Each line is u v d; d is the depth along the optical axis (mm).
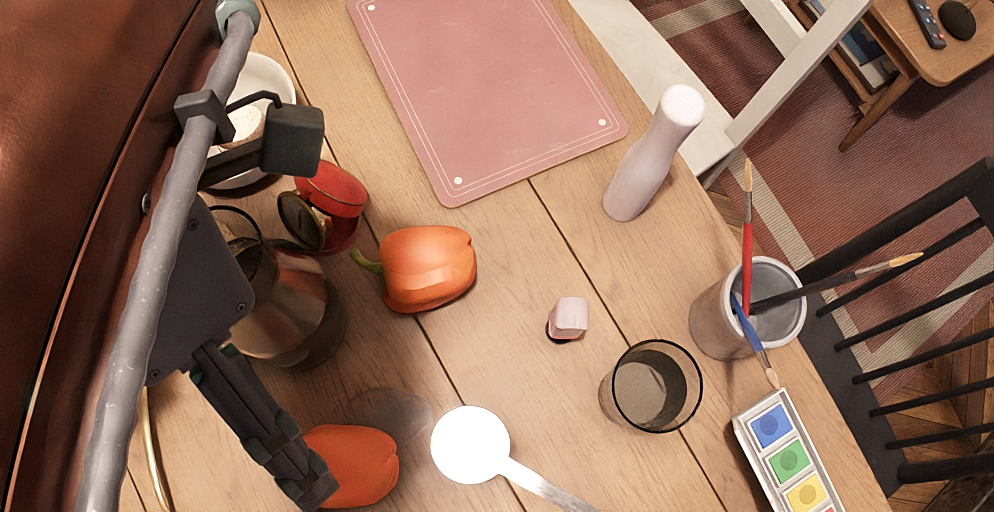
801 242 1454
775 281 533
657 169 508
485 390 555
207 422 521
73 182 76
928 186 1551
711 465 548
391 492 518
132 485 493
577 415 555
